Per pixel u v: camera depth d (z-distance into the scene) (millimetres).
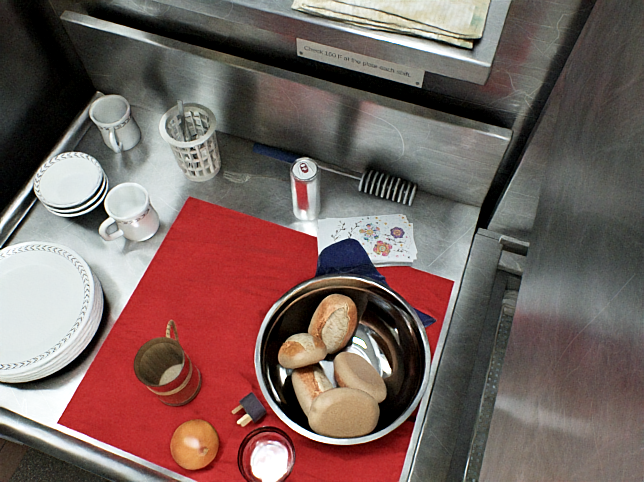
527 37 850
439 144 1043
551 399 372
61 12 1192
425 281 1081
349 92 1027
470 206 1166
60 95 1288
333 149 1171
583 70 638
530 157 925
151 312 1052
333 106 1058
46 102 1253
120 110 1228
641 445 235
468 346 1019
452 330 1034
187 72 1129
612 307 317
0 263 1037
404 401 914
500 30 599
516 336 538
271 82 1064
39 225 1147
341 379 920
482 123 990
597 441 280
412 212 1159
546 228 560
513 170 995
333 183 1195
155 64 1144
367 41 604
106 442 939
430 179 1140
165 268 1097
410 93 1030
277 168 1215
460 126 987
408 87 1019
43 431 922
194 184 1195
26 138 1229
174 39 1136
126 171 1213
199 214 1157
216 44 1104
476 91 972
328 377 989
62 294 1013
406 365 959
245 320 1043
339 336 963
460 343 1021
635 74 423
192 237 1130
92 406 968
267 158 1229
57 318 991
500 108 985
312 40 630
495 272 1091
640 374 257
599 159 445
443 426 951
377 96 1022
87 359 1010
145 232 1108
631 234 324
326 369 996
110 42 1136
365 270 1078
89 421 956
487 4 608
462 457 955
